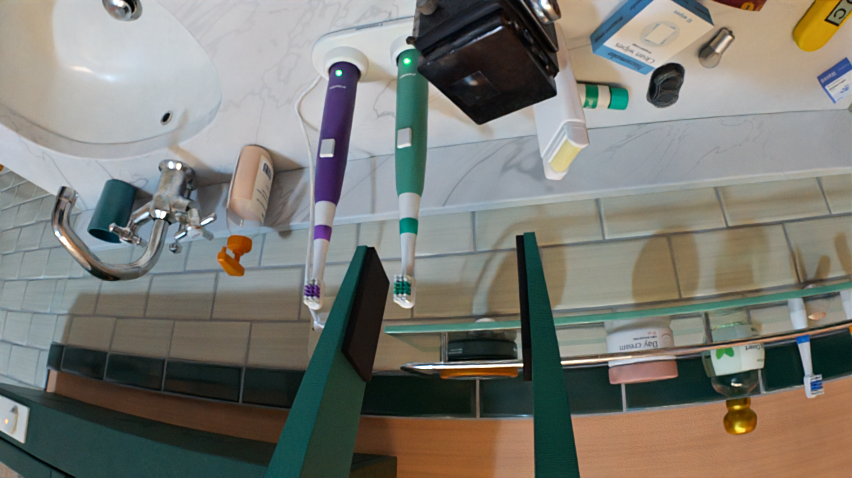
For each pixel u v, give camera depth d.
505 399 0.410
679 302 0.397
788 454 0.301
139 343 0.585
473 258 0.488
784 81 0.370
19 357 0.676
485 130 0.507
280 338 0.518
